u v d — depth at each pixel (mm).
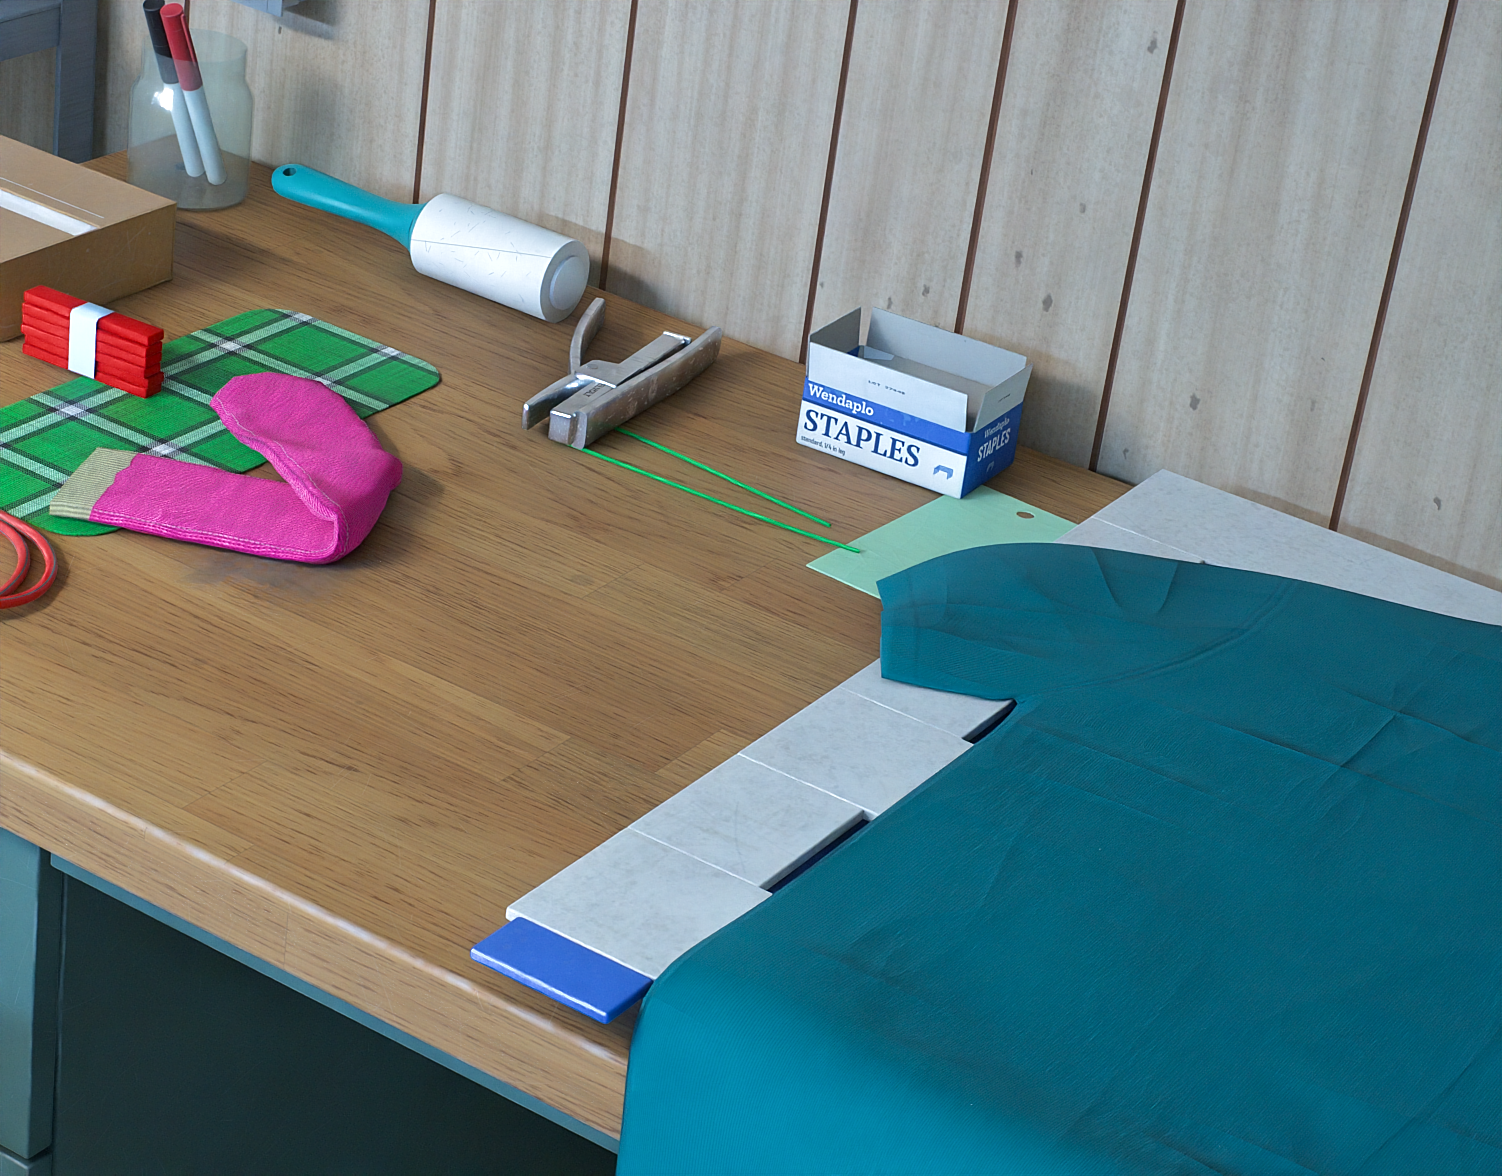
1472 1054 1368
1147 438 1926
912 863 1449
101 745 1519
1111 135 1876
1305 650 1680
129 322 1851
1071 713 1592
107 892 1553
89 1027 1646
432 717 1580
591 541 1769
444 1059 1464
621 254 2093
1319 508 1879
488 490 1809
